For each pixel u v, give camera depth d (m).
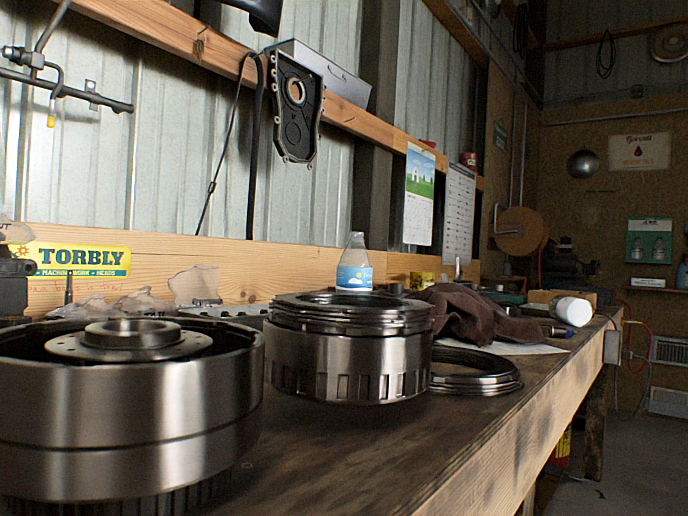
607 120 3.447
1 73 0.723
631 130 3.349
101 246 0.859
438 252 2.535
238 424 0.263
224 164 1.260
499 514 0.474
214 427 0.246
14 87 0.851
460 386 0.515
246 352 0.267
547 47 3.758
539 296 1.639
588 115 3.528
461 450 0.366
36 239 0.766
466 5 2.700
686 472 2.321
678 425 3.060
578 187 3.564
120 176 1.037
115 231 0.881
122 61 1.005
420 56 2.206
